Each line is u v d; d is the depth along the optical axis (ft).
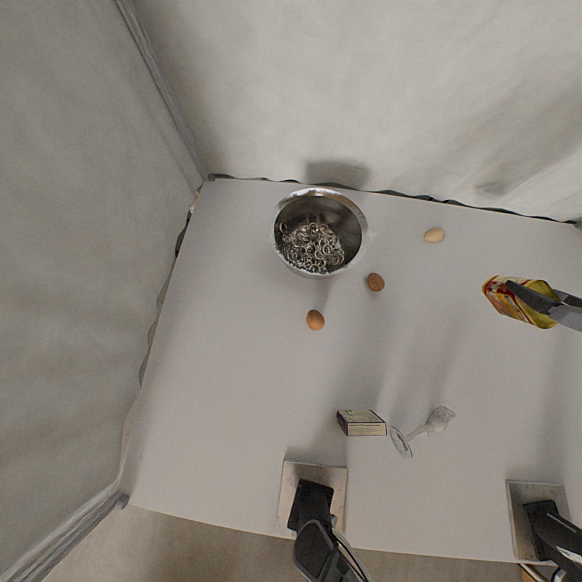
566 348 1.488
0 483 0.690
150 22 0.984
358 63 1.077
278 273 1.742
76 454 1.005
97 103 0.882
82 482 1.005
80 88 0.795
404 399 1.407
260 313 1.635
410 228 1.879
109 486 1.195
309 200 1.596
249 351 1.541
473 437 1.307
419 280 1.706
